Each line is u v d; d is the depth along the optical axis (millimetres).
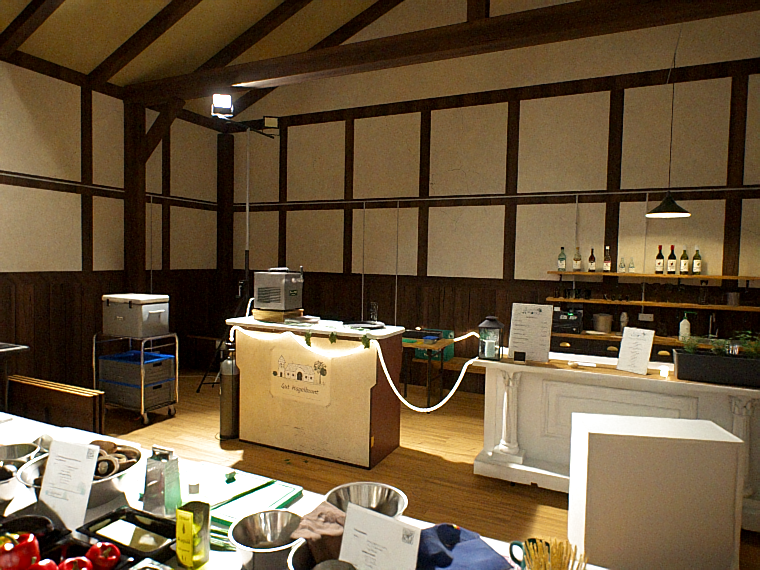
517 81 5947
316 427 4133
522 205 5966
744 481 3072
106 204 6100
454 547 1597
